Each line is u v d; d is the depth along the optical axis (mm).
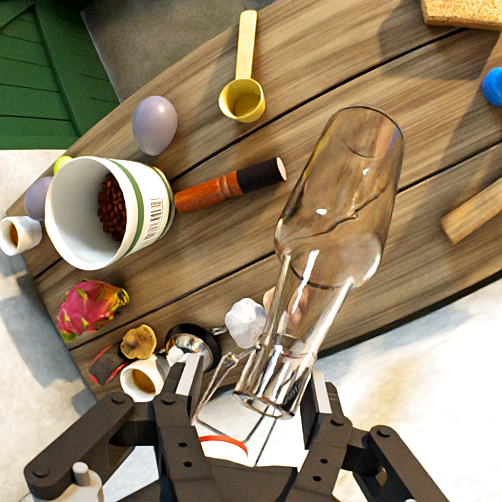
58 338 650
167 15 1295
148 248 548
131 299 575
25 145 762
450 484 185
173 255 539
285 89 450
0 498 384
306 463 110
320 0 412
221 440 155
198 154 499
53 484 86
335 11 410
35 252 621
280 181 455
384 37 401
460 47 375
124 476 406
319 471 106
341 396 382
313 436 149
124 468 431
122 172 416
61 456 98
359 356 456
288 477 110
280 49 441
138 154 524
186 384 154
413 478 109
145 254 552
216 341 533
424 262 444
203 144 494
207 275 530
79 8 1367
